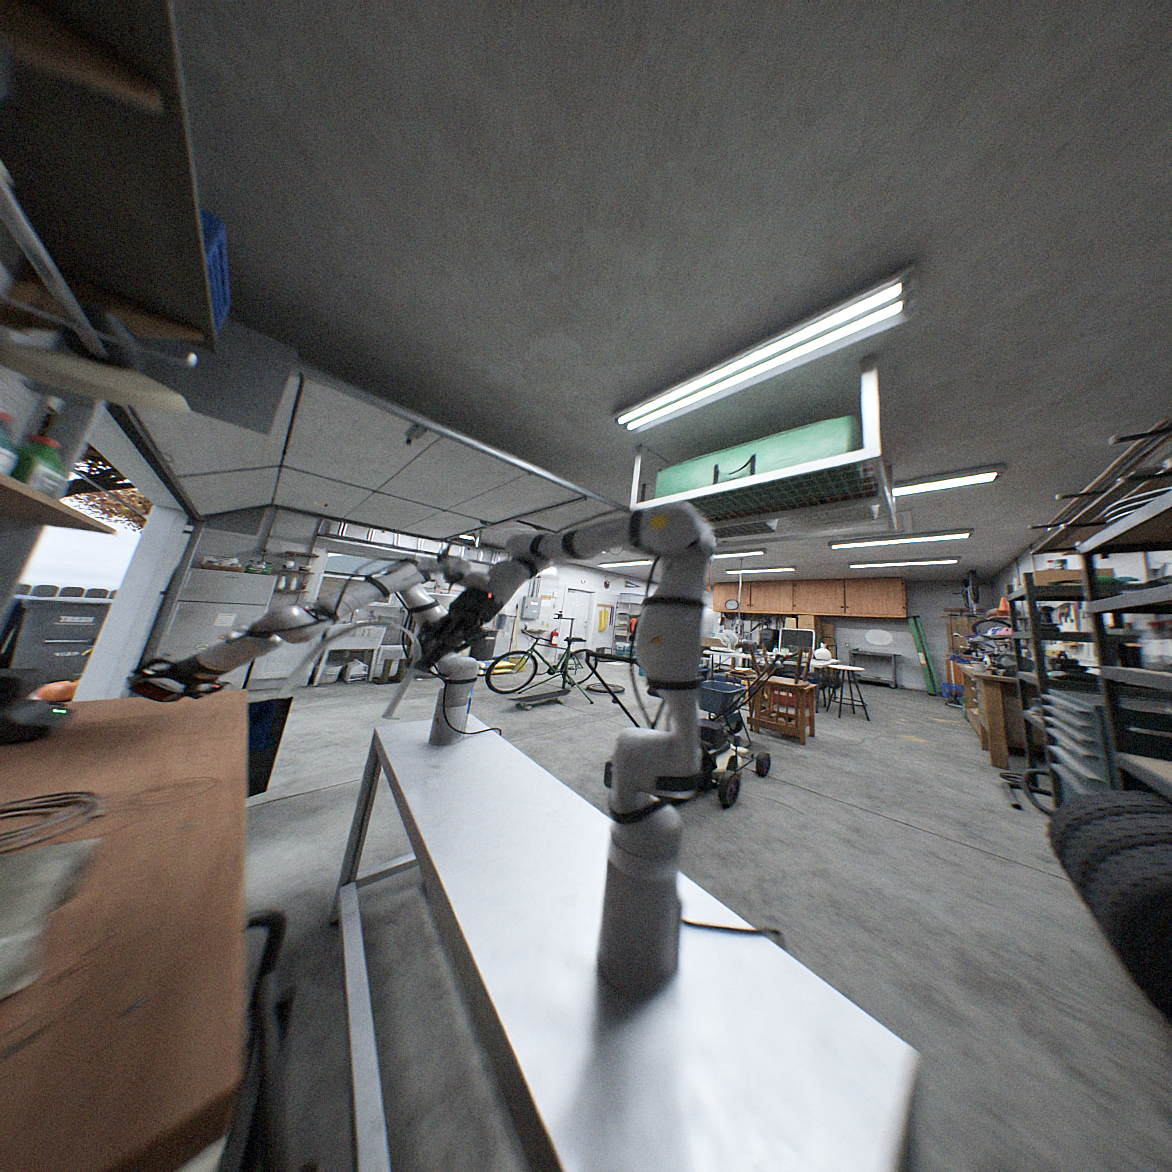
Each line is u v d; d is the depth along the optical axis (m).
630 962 0.360
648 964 0.359
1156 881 0.803
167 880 0.323
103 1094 0.185
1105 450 1.906
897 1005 0.848
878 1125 0.272
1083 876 0.982
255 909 0.994
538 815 0.661
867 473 1.888
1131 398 1.505
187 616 2.958
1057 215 0.886
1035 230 0.921
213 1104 0.185
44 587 3.497
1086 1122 0.660
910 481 2.411
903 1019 0.818
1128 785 1.204
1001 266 1.014
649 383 1.610
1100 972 0.970
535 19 0.645
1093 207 0.866
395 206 0.963
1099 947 1.052
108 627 2.500
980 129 0.747
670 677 0.420
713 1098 0.281
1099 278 1.029
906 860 1.405
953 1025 0.812
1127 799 1.100
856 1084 0.296
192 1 0.650
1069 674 1.885
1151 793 1.115
